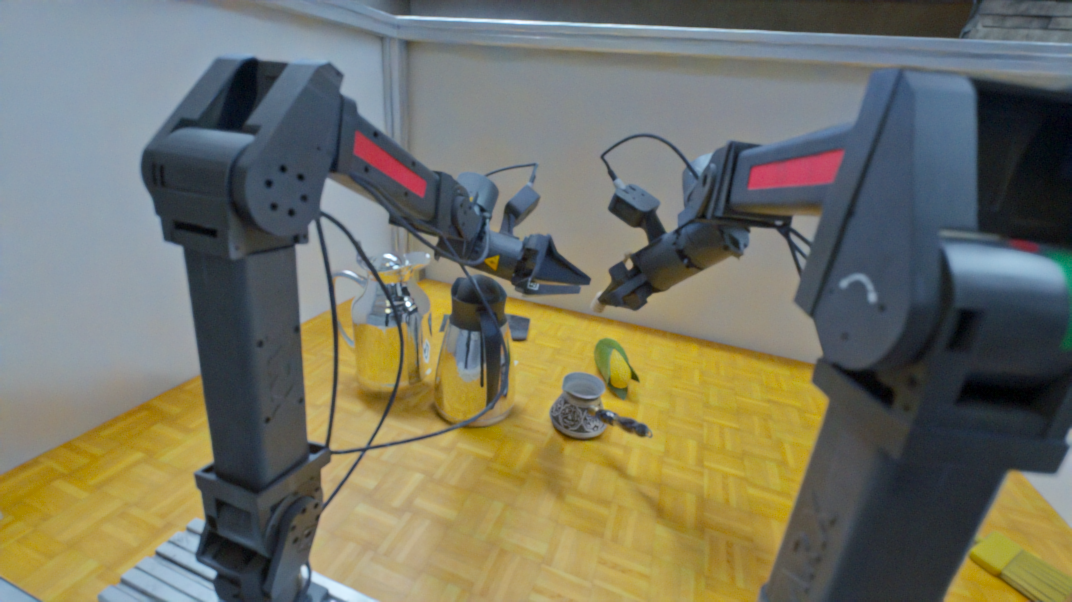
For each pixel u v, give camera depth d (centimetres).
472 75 99.2
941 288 15.8
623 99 90.9
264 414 31.2
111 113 56.5
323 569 46.5
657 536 53.7
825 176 24.1
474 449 64.4
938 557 18.9
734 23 665.2
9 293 51.1
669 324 105.0
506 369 48.0
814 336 95.2
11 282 51.1
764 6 646.5
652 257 50.4
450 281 121.1
